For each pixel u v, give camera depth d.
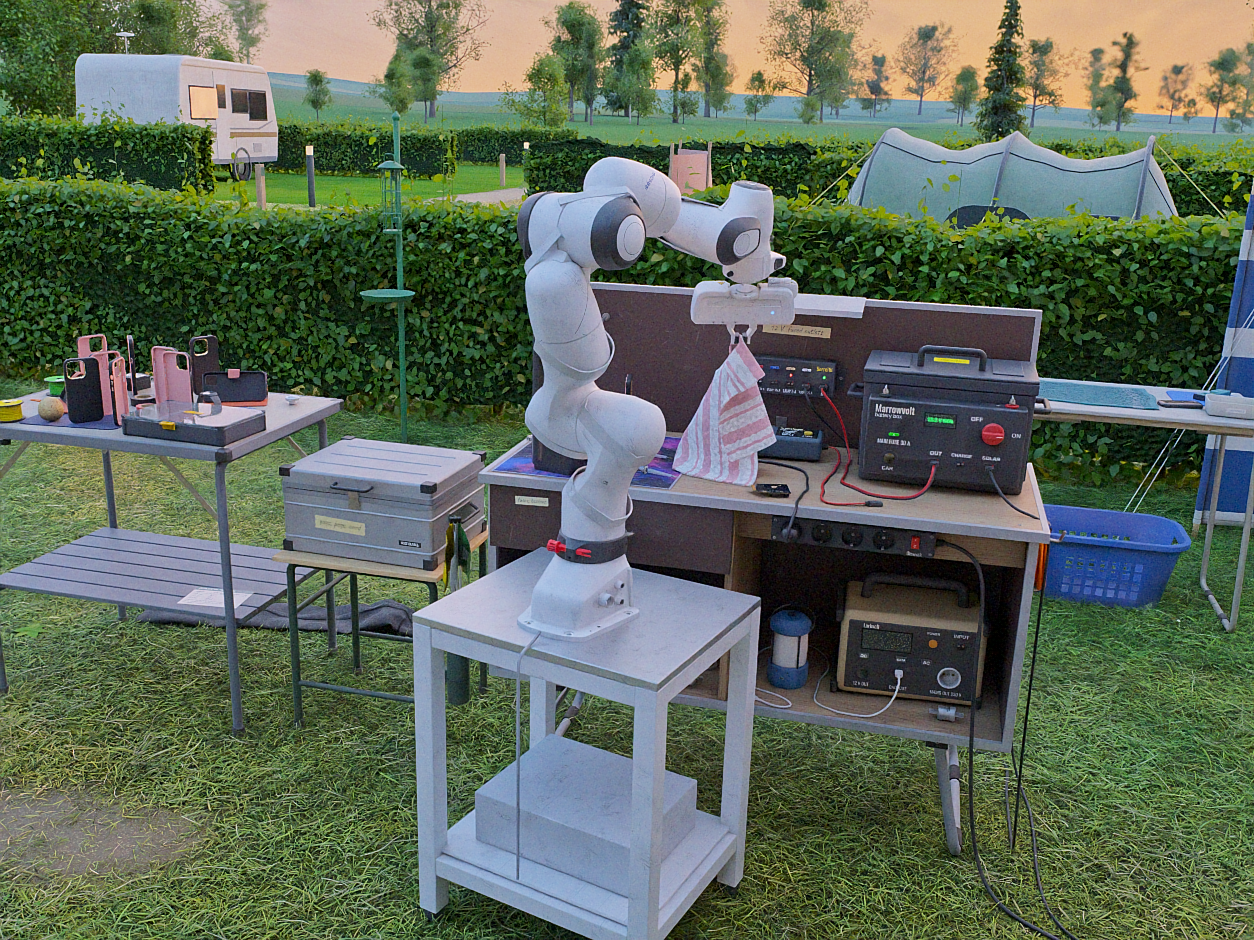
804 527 2.236
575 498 1.944
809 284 4.932
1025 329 2.459
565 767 2.210
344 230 5.332
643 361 2.694
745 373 2.276
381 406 5.605
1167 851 2.412
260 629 3.315
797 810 2.525
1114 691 3.106
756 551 2.643
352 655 3.183
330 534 2.665
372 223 5.258
